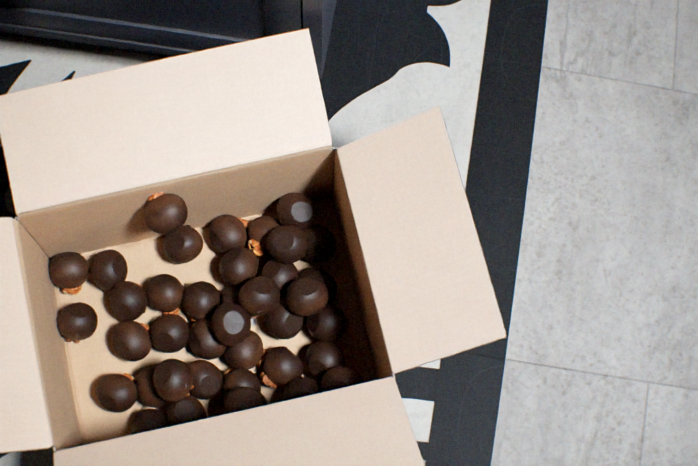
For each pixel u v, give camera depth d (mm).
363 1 1305
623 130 1261
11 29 1205
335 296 1180
